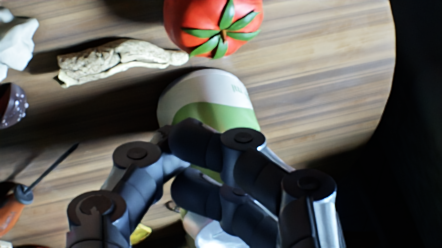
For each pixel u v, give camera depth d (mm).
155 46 402
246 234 222
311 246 172
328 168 587
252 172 209
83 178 505
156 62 412
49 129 447
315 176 201
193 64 431
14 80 400
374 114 534
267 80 464
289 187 196
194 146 225
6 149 453
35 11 361
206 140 224
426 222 772
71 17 372
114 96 437
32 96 416
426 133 608
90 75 387
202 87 418
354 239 1411
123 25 387
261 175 206
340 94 499
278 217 205
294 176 201
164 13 355
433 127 584
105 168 501
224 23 345
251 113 423
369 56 470
